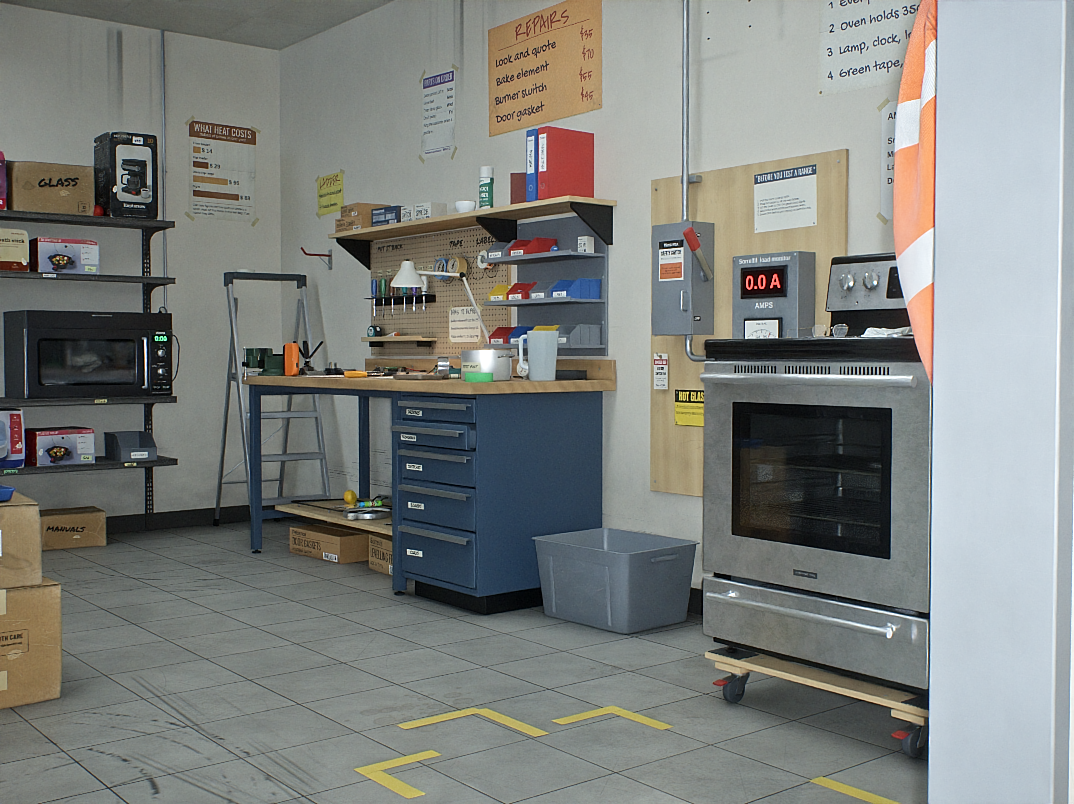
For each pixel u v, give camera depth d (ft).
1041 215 3.409
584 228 16.765
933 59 4.134
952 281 3.634
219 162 23.222
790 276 13.524
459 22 19.080
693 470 15.208
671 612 14.649
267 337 23.957
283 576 17.890
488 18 18.477
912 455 9.611
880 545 9.875
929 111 4.146
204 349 23.144
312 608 15.638
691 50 15.152
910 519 9.639
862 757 9.857
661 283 14.998
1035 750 3.460
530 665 12.773
